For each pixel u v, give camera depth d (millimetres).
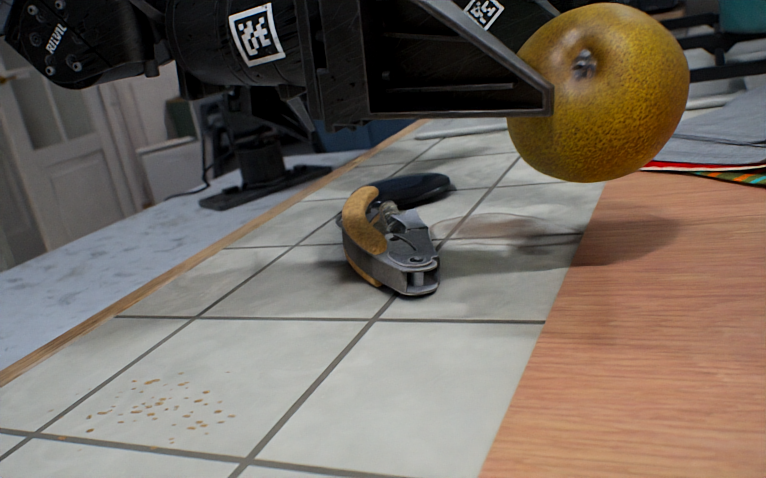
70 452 270
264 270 434
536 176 520
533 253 372
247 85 380
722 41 732
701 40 739
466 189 523
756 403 215
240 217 886
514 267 360
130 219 1002
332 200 571
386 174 624
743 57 813
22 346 598
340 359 300
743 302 276
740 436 202
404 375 276
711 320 268
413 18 288
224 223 872
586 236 378
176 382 310
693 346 253
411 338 306
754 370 231
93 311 649
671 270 317
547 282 335
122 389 314
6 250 1940
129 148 5353
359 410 258
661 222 376
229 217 897
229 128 955
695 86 700
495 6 353
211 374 311
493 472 208
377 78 293
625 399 230
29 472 262
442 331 307
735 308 273
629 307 291
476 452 221
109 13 362
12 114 3434
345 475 223
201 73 374
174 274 459
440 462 220
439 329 309
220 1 346
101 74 385
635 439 210
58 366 353
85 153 3806
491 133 710
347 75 288
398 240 384
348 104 293
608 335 272
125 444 268
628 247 352
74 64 377
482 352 282
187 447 257
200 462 246
